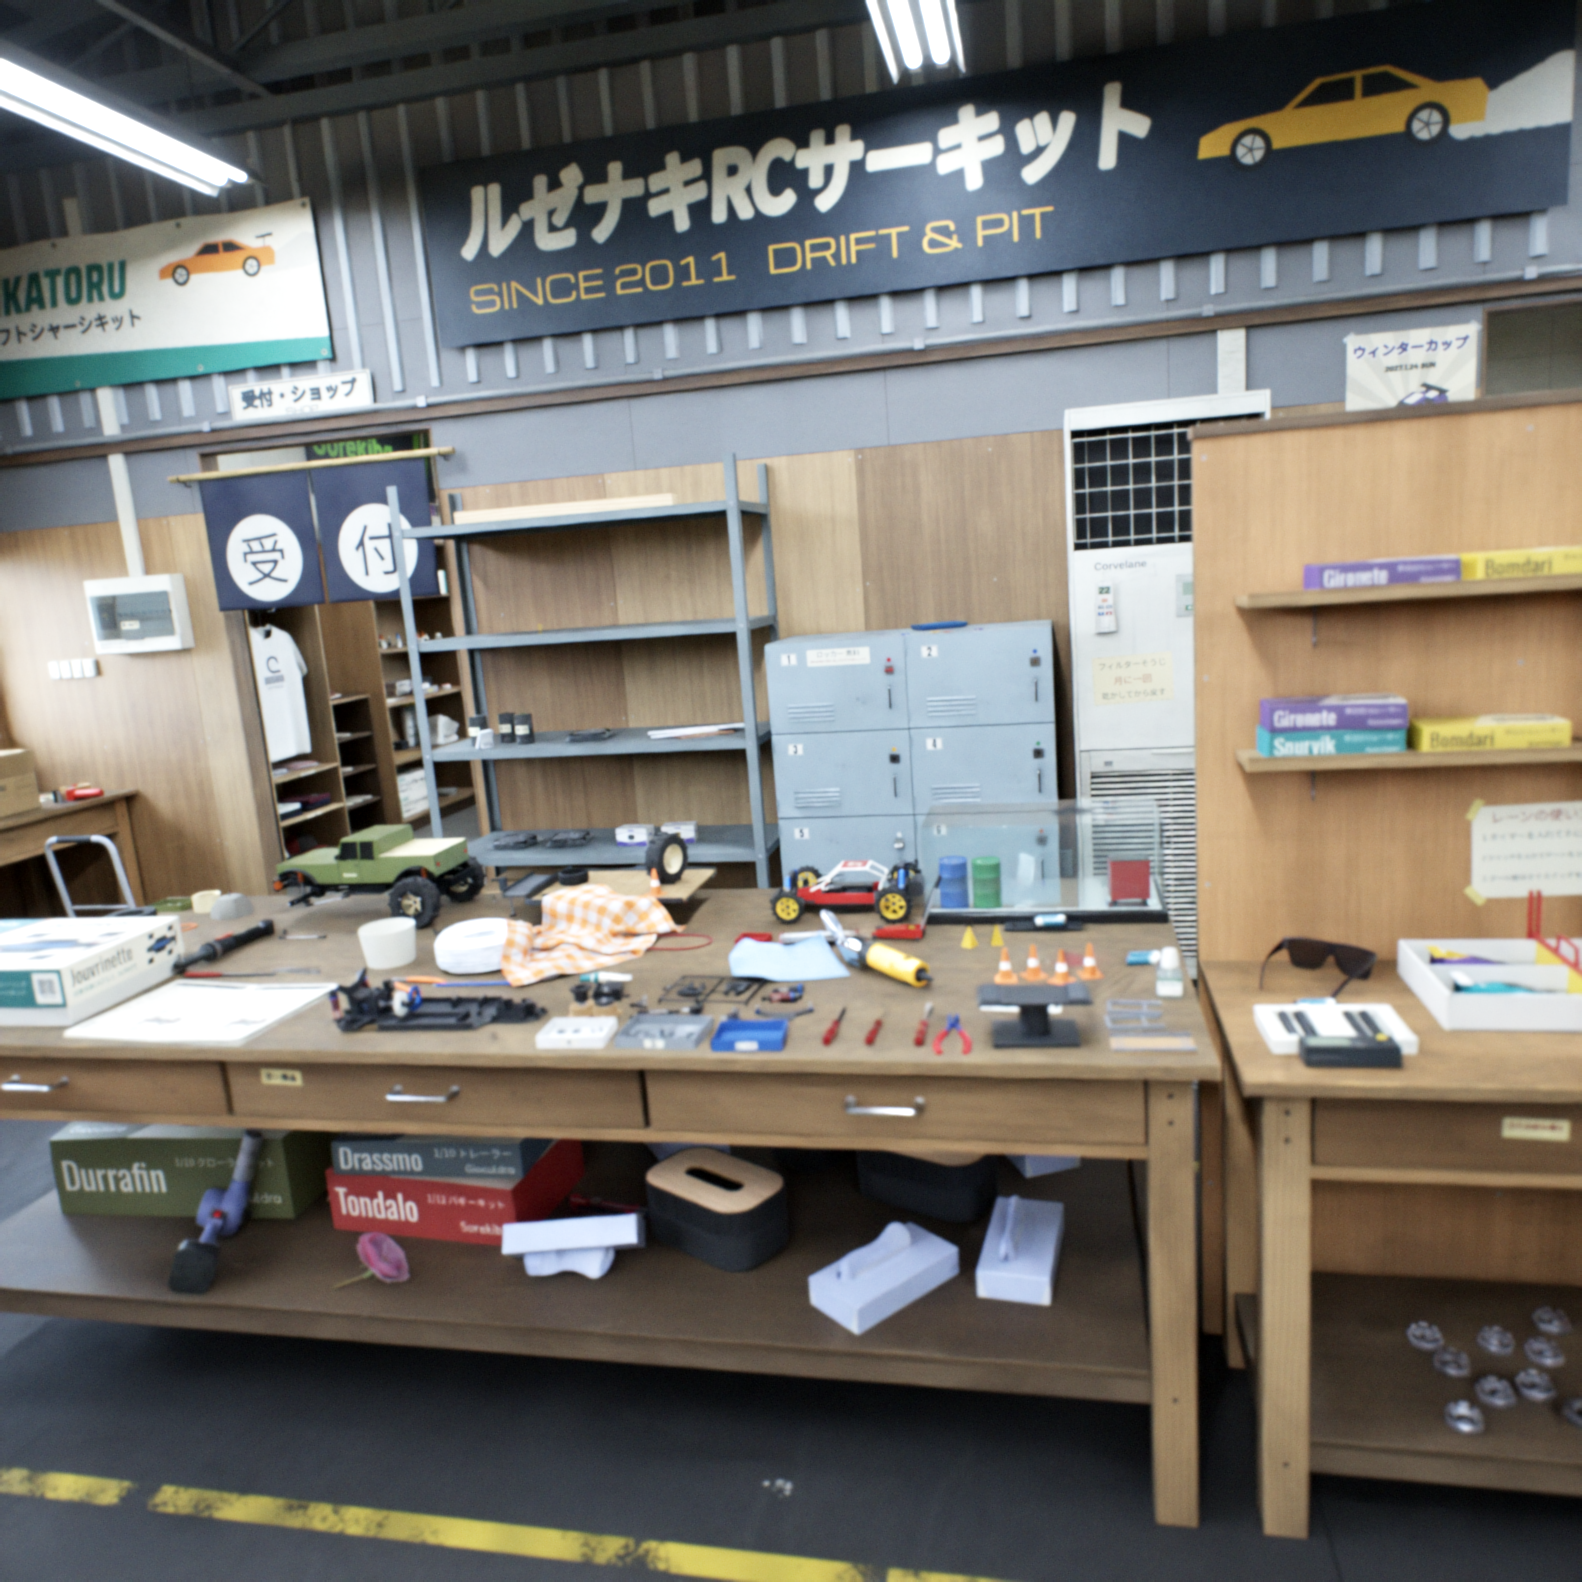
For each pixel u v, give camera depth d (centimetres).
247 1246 220.6
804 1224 213.9
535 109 399.7
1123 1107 161.5
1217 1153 206.9
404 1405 210.8
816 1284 188.3
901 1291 187.2
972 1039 168.8
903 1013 180.5
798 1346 180.5
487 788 452.1
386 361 428.5
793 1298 192.3
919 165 373.7
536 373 417.7
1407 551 181.7
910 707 368.1
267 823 483.3
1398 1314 190.9
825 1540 174.6
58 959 206.2
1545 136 337.5
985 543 396.8
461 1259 210.9
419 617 811.2
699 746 385.5
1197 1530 171.4
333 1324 199.3
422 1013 193.5
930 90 368.8
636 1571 171.6
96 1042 194.2
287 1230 225.2
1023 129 365.5
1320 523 183.5
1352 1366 179.8
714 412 407.2
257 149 421.8
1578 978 166.7
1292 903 195.7
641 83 390.8
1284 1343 163.4
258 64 392.4
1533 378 742.1
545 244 403.5
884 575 406.0
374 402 432.5
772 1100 172.5
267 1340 232.6
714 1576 169.7
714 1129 175.4
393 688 763.5
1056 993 166.6
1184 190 359.5
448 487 433.0
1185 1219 162.9
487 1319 192.8
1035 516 391.8
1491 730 173.7
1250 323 364.3
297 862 256.9
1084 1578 164.8
